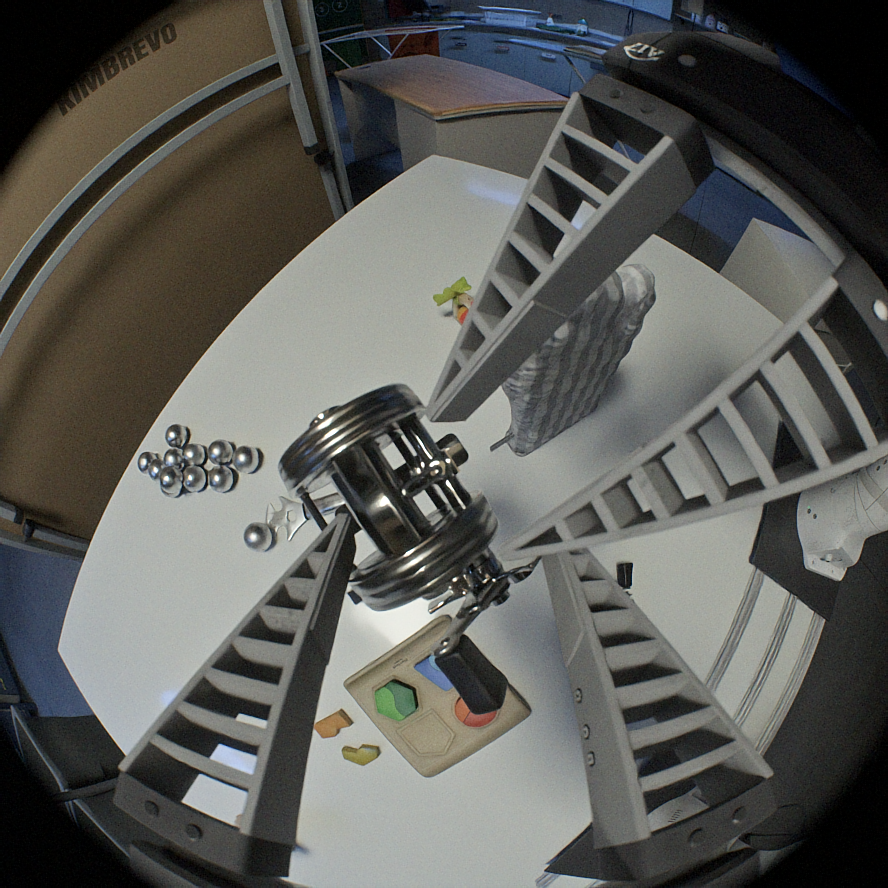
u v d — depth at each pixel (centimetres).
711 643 41.9
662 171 6.7
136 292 62.5
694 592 45.0
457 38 209.4
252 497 52.4
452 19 193.3
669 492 8.6
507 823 34.4
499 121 99.5
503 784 37.3
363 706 41.1
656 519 8.1
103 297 53.9
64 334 47.6
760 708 36.1
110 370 66.2
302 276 67.1
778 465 47.7
